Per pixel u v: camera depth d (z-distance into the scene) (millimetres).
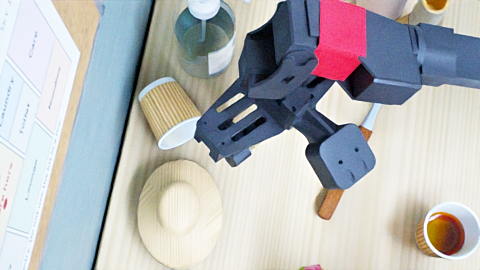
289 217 839
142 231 794
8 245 431
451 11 907
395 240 836
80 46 517
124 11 747
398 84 574
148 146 855
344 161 620
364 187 850
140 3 830
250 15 899
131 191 842
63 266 680
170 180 799
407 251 833
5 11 355
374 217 842
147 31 916
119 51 759
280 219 838
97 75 675
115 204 838
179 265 787
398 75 572
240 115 867
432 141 866
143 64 880
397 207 845
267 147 859
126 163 850
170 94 818
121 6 727
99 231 836
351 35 571
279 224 837
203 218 789
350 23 577
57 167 515
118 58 761
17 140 411
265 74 608
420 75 604
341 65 578
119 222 833
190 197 759
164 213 755
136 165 849
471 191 852
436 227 822
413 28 600
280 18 580
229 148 639
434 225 822
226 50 802
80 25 506
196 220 762
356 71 593
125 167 849
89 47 545
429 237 819
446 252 815
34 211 474
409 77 575
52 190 513
